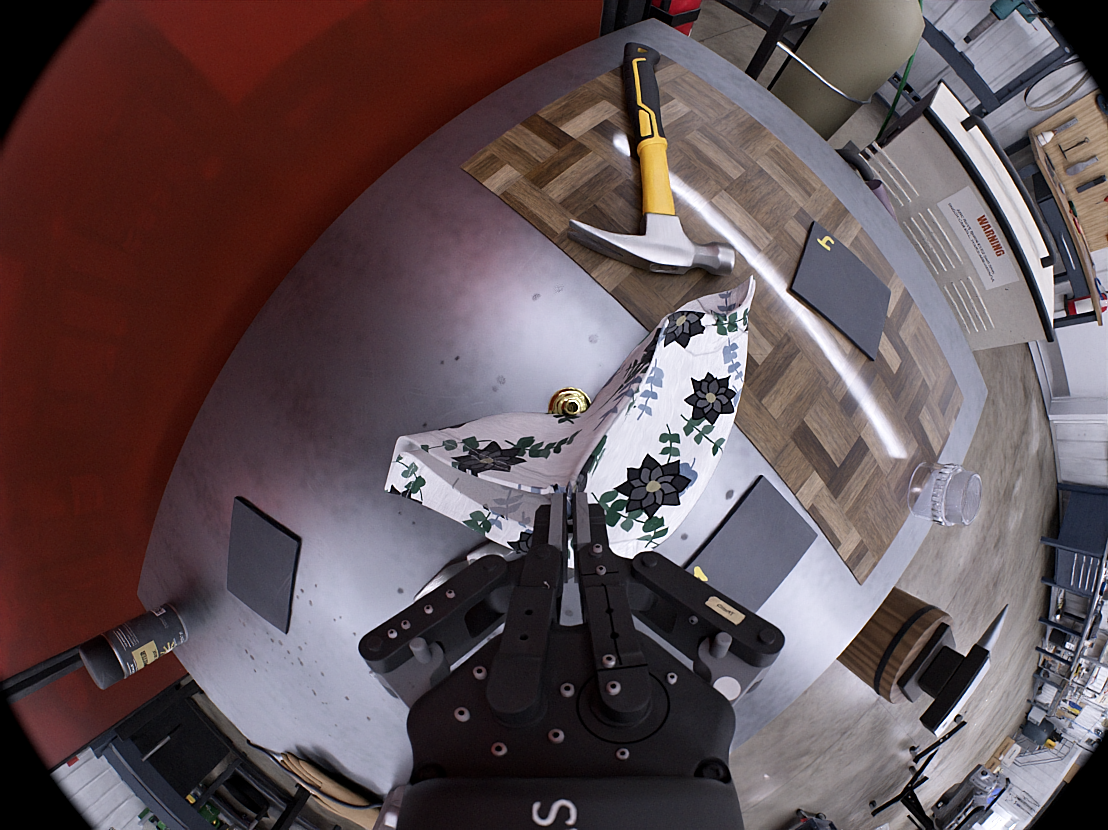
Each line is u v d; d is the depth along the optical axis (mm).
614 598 100
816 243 306
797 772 1193
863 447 312
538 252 309
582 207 307
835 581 314
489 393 307
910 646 675
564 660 87
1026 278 257
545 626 92
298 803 864
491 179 306
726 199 310
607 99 309
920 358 315
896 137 341
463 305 307
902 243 320
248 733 294
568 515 155
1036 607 1276
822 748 1197
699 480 281
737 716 310
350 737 300
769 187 312
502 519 292
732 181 311
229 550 293
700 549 308
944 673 544
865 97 380
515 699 68
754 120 313
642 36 314
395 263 306
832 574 313
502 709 66
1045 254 253
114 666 133
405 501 305
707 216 310
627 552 290
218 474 300
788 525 306
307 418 303
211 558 298
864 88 354
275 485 302
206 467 299
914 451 314
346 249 305
